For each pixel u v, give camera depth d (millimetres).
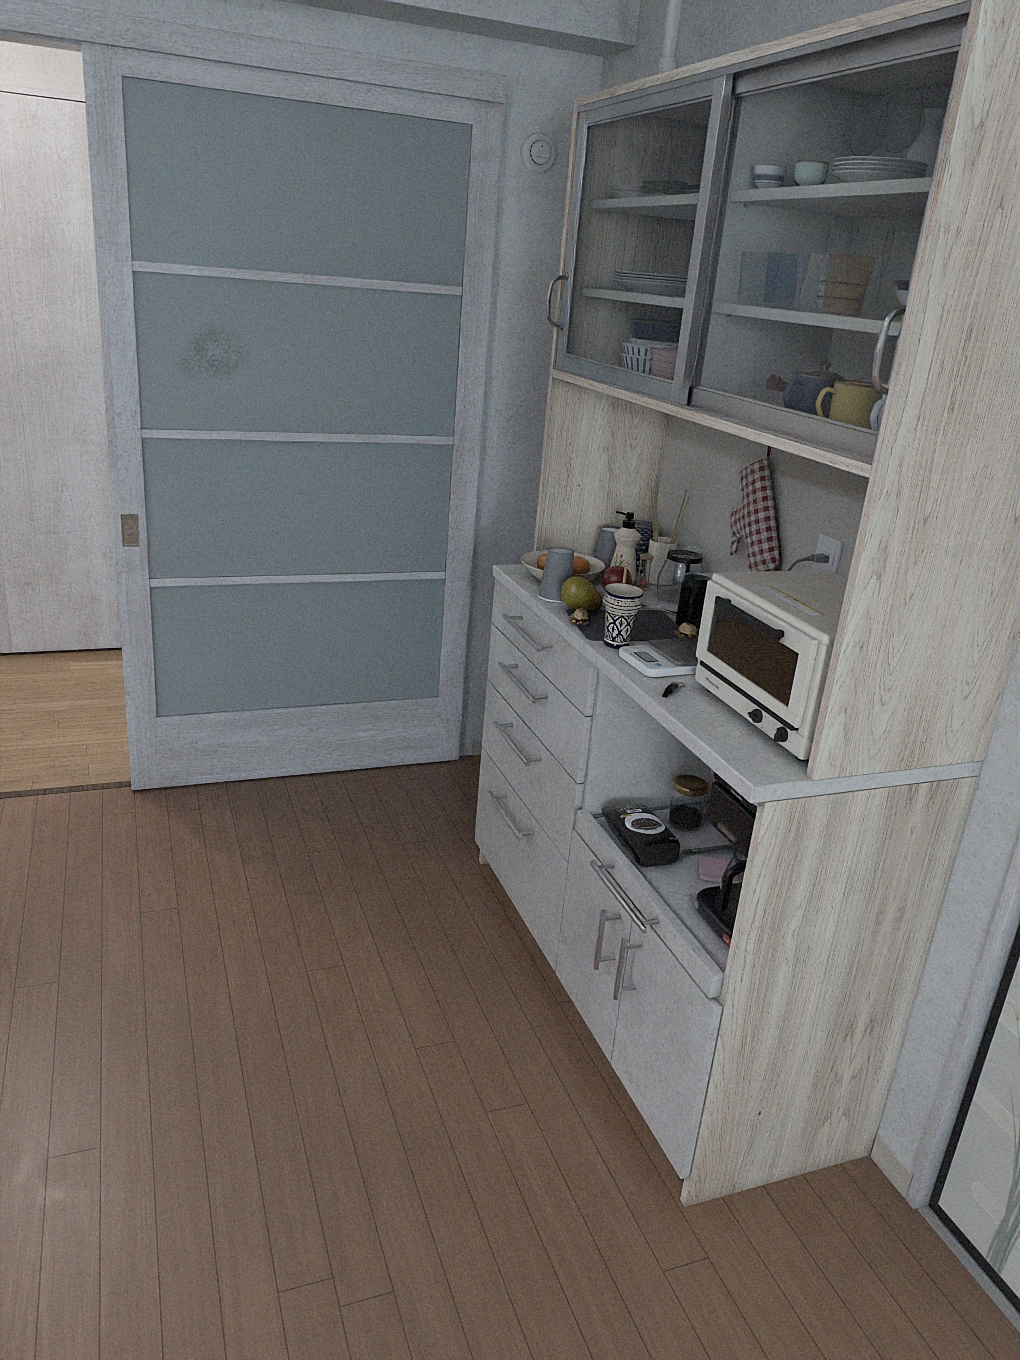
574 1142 1989
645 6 2582
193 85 2468
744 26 2195
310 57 2520
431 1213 1814
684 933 1793
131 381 2668
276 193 2631
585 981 2188
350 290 2784
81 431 3796
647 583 2452
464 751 3513
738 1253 1789
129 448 2728
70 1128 1922
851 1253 1808
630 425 2529
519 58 2735
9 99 3342
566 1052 2217
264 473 2891
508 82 2748
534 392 3108
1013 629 1596
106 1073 2056
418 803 3182
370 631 3190
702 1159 1835
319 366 2832
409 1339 1599
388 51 2620
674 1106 1842
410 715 3339
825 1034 1821
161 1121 1955
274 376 2800
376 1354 1573
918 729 1607
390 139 2676
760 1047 1771
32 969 2326
